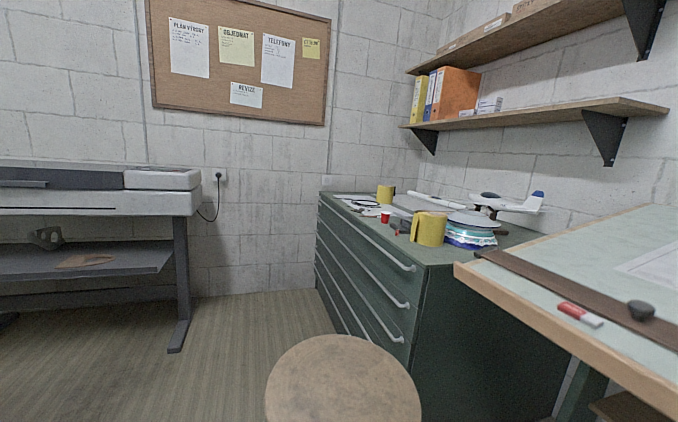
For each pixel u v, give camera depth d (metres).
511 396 1.110
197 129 1.696
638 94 0.987
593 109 0.935
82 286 1.718
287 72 1.762
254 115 1.755
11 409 1.087
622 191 1.027
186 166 1.729
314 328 1.735
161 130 1.639
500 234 1.193
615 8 0.993
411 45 1.986
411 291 0.853
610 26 1.066
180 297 1.604
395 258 0.949
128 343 1.480
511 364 1.051
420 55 2.026
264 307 1.914
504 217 1.505
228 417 1.128
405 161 2.215
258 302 1.969
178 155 1.700
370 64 1.928
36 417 1.065
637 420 0.691
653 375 0.348
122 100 1.544
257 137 1.817
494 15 1.578
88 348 1.423
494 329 0.963
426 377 0.914
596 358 0.405
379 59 1.939
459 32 1.844
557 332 0.456
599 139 1.010
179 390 1.230
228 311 1.834
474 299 0.889
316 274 2.092
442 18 2.007
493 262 0.675
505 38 1.299
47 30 1.378
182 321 1.631
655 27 0.944
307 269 2.186
